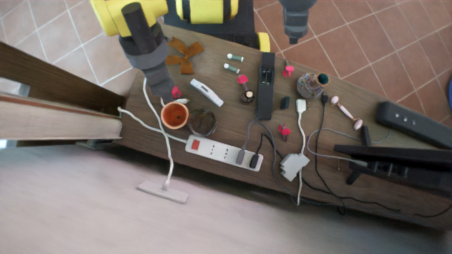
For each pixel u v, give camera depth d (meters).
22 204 0.282
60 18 1.298
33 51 1.285
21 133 0.328
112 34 0.400
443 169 0.366
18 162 0.424
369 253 0.528
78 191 0.414
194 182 0.853
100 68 1.313
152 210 0.458
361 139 0.817
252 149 0.795
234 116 0.792
